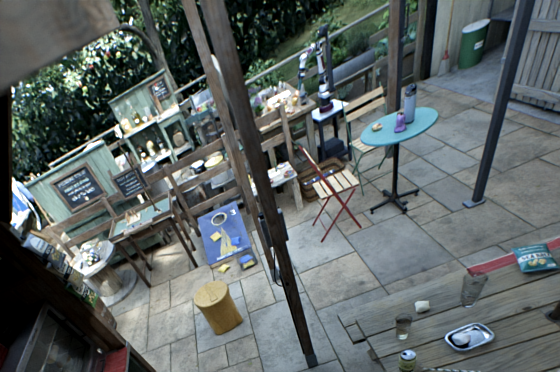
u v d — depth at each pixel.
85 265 3.972
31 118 7.387
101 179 3.862
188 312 3.500
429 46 4.326
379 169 3.716
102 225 4.152
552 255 1.449
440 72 4.476
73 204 4.034
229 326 3.025
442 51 4.390
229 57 1.051
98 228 4.176
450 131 3.618
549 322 1.284
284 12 7.547
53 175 3.765
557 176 2.652
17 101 7.272
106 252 3.957
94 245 3.983
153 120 6.123
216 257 3.778
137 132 6.478
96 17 0.731
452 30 4.235
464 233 2.674
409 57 5.458
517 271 1.469
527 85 3.240
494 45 4.410
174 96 6.112
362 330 1.605
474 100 3.804
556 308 1.254
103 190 3.944
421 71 4.581
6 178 1.228
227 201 4.494
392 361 1.443
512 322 1.340
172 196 3.983
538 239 2.371
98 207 3.973
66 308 1.753
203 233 4.015
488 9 4.096
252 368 2.690
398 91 3.355
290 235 3.619
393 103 3.350
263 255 3.590
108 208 3.980
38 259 1.498
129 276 4.435
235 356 2.848
